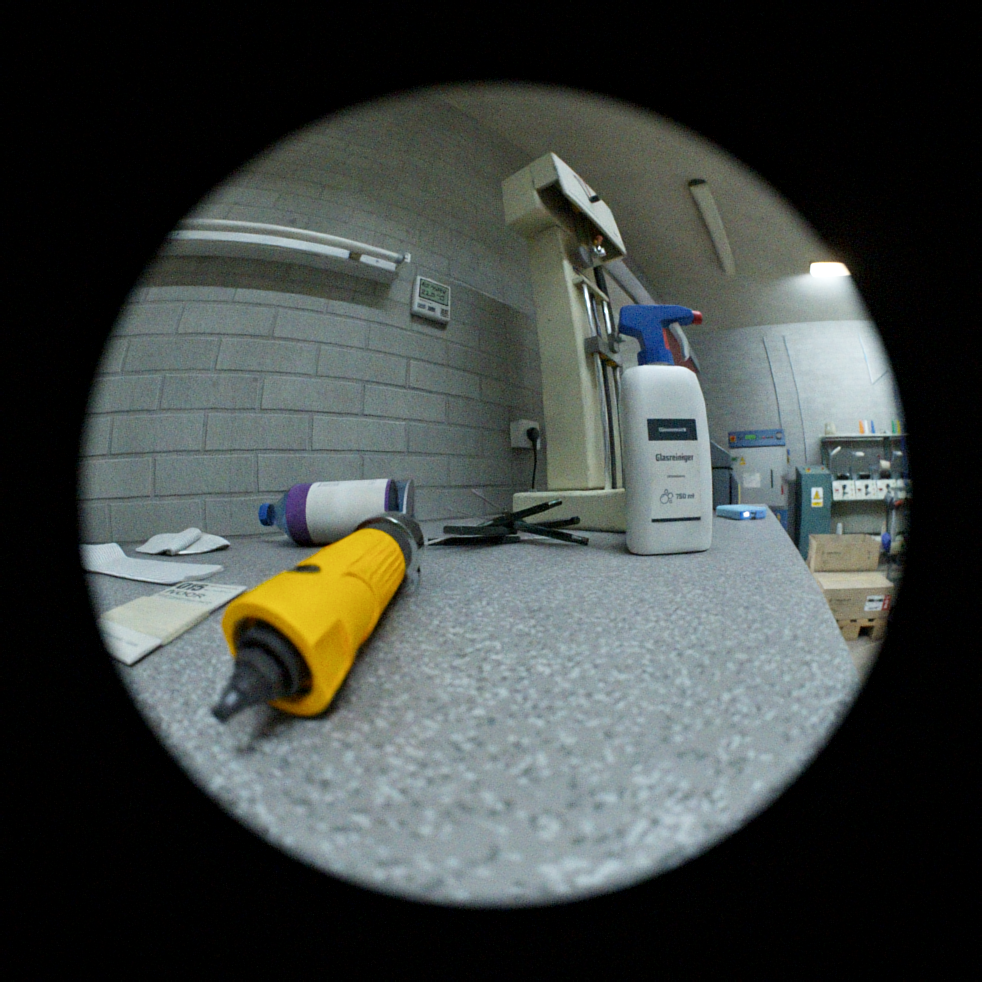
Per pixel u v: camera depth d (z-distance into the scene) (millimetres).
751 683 67
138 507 283
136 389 263
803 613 96
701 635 112
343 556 120
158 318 267
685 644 108
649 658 104
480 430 844
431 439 737
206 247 283
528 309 1008
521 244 1004
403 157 595
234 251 339
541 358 629
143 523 290
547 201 533
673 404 268
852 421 1976
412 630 148
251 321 423
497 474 885
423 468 722
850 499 1860
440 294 719
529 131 930
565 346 585
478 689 96
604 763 55
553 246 575
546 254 592
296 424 517
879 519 1661
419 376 712
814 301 1759
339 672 78
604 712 77
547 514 534
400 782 50
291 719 65
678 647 107
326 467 563
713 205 1155
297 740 57
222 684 70
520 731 73
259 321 435
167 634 80
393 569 152
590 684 94
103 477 221
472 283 826
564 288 571
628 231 1847
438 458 751
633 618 146
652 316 282
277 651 62
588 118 759
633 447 286
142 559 188
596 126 814
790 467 2778
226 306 376
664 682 85
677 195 1260
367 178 532
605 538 403
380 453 647
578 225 632
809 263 1264
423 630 148
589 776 51
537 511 405
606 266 1586
